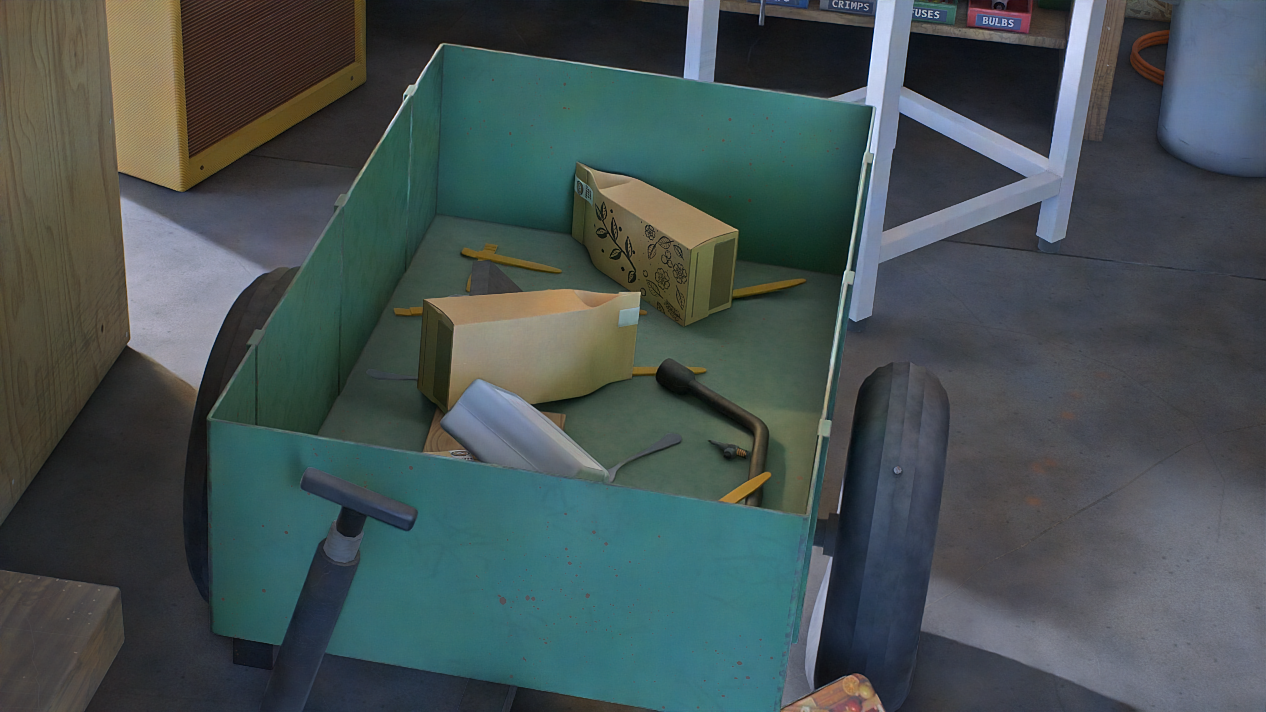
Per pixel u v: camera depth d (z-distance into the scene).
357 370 2.506
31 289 2.701
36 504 2.757
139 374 3.023
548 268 2.746
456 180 2.820
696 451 2.423
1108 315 3.308
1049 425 3.040
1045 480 2.925
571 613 2.005
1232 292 3.389
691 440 2.442
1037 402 3.089
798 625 2.139
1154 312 3.323
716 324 2.669
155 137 3.436
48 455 2.829
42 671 1.182
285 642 1.531
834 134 2.707
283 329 2.172
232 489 1.996
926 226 3.227
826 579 2.606
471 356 2.378
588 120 2.750
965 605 2.686
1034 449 2.987
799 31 4.157
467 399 2.108
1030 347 3.216
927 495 2.298
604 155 2.770
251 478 1.987
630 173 2.777
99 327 2.954
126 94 3.425
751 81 3.953
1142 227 3.556
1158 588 2.736
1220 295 3.379
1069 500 2.888
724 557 1.948
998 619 2.666
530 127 2.767
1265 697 2.568
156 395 2.981
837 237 2.775
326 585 1.490
